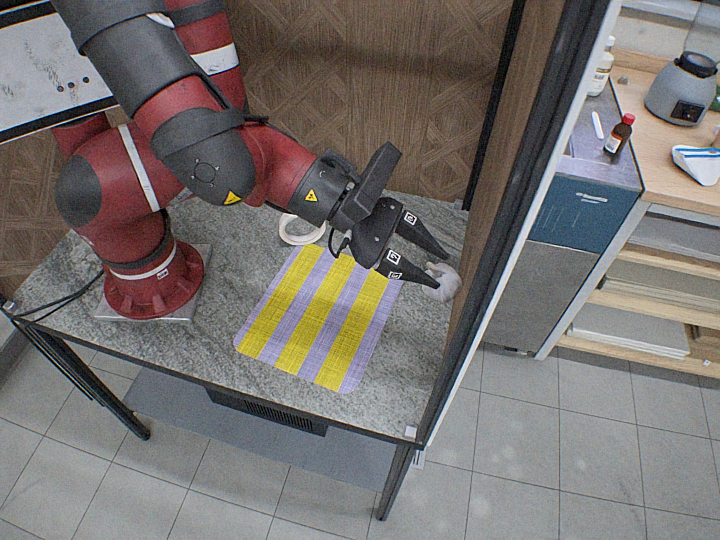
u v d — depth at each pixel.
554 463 1.472
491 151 0.789
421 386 0.789
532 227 1.209
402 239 1.020
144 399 1.365
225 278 0.939
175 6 0.536
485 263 0.372
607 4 0.208
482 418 1.578
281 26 0.883
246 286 0.927
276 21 0.877
